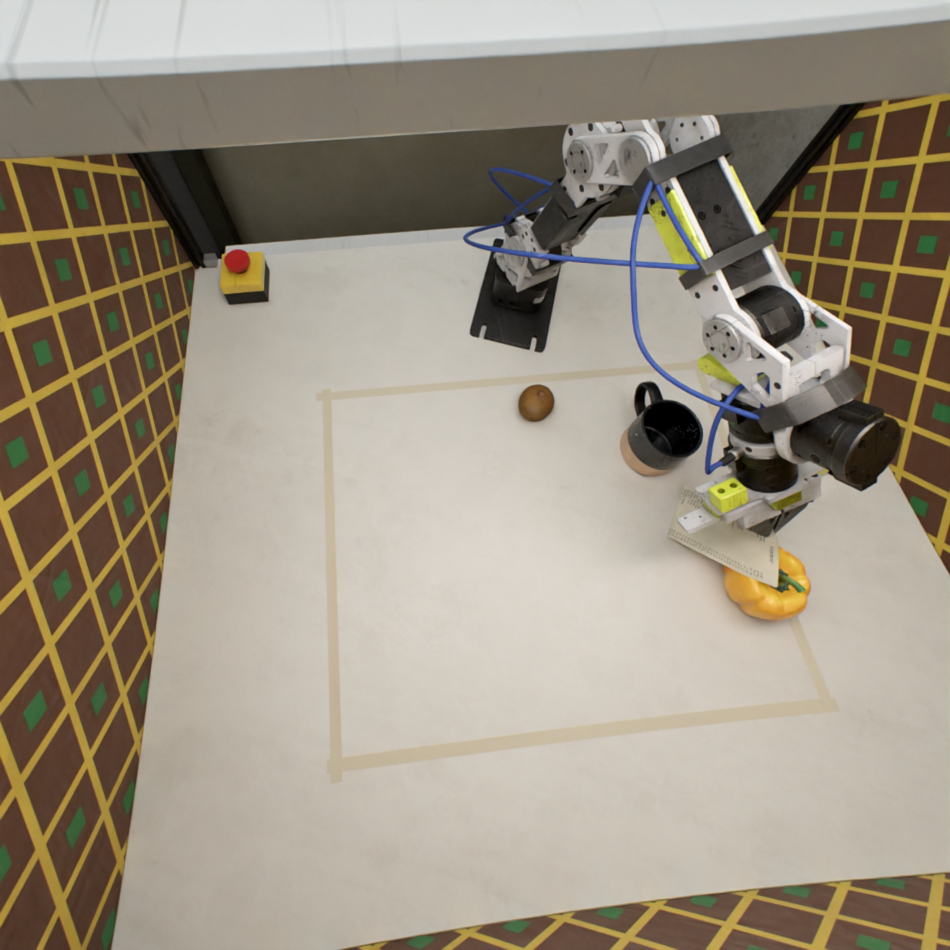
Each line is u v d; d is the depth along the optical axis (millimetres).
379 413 828
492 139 1346
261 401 835
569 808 613
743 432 526
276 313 908
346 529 749
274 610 701
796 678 675
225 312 908
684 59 87
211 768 626
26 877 455
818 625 702
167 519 751
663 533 752
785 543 748
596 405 839
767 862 598
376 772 625
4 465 456
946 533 732
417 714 651
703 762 634
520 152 1392
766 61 89
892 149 756
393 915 573
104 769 563
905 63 93
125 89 81
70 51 79
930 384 731
